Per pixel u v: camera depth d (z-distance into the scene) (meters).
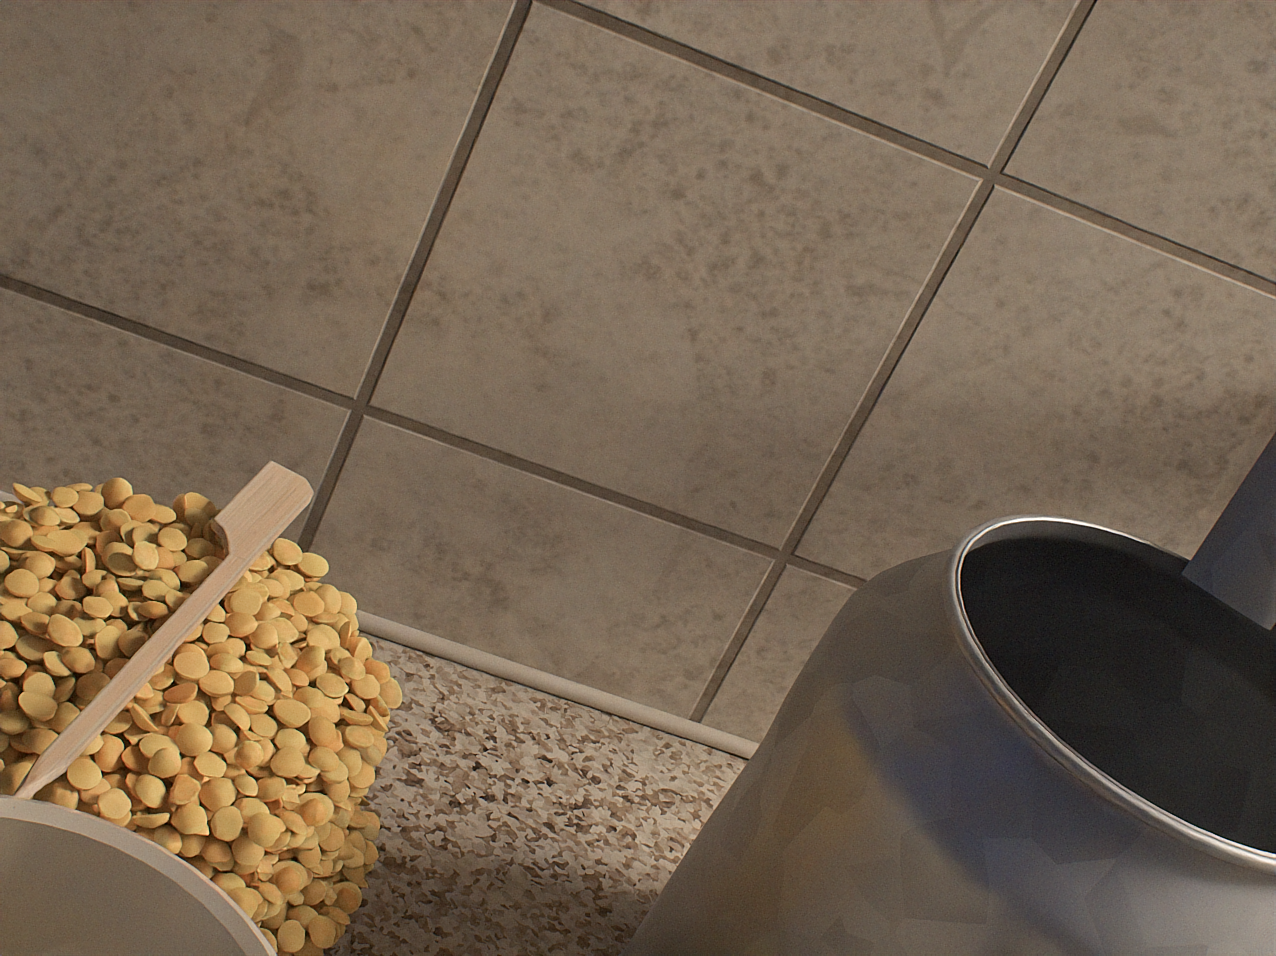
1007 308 0.498
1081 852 0.364
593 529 0.529
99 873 0.320
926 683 0.384
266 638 0.414
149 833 0.381
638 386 0.509
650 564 0.535
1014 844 0.366
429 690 0.534
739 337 0.502
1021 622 0.467
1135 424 0.514
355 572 0.536
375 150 0.477
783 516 0.528
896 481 0.522
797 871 0.394
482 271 0.493
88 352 0.504
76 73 0.468
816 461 0.519
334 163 0.479
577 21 0.462
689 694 0.556
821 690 0.401
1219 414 0.513
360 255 0.491
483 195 0.483
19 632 0.400
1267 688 0.452
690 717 0.560
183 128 0.475
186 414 0.512
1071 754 0.365
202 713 0.395
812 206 0.484
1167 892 0.363
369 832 0.446
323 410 0.512
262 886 0.402
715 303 0.497
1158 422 0.514
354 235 0.488
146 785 0.381
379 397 0.510
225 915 0.315
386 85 0.469
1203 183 0.482
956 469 0.521
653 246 0.490
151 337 0.502
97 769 0.380
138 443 0.517
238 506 0.435
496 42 0.464
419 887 0.478
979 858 0.366
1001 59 0.466
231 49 0.465
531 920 0.484
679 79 0.469
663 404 0.511
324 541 0.531
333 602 0.434
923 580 0.409
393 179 0.481
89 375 0.507
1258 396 0.510
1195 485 0.523
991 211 0.485
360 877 0.437
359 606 0.541
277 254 0.491
